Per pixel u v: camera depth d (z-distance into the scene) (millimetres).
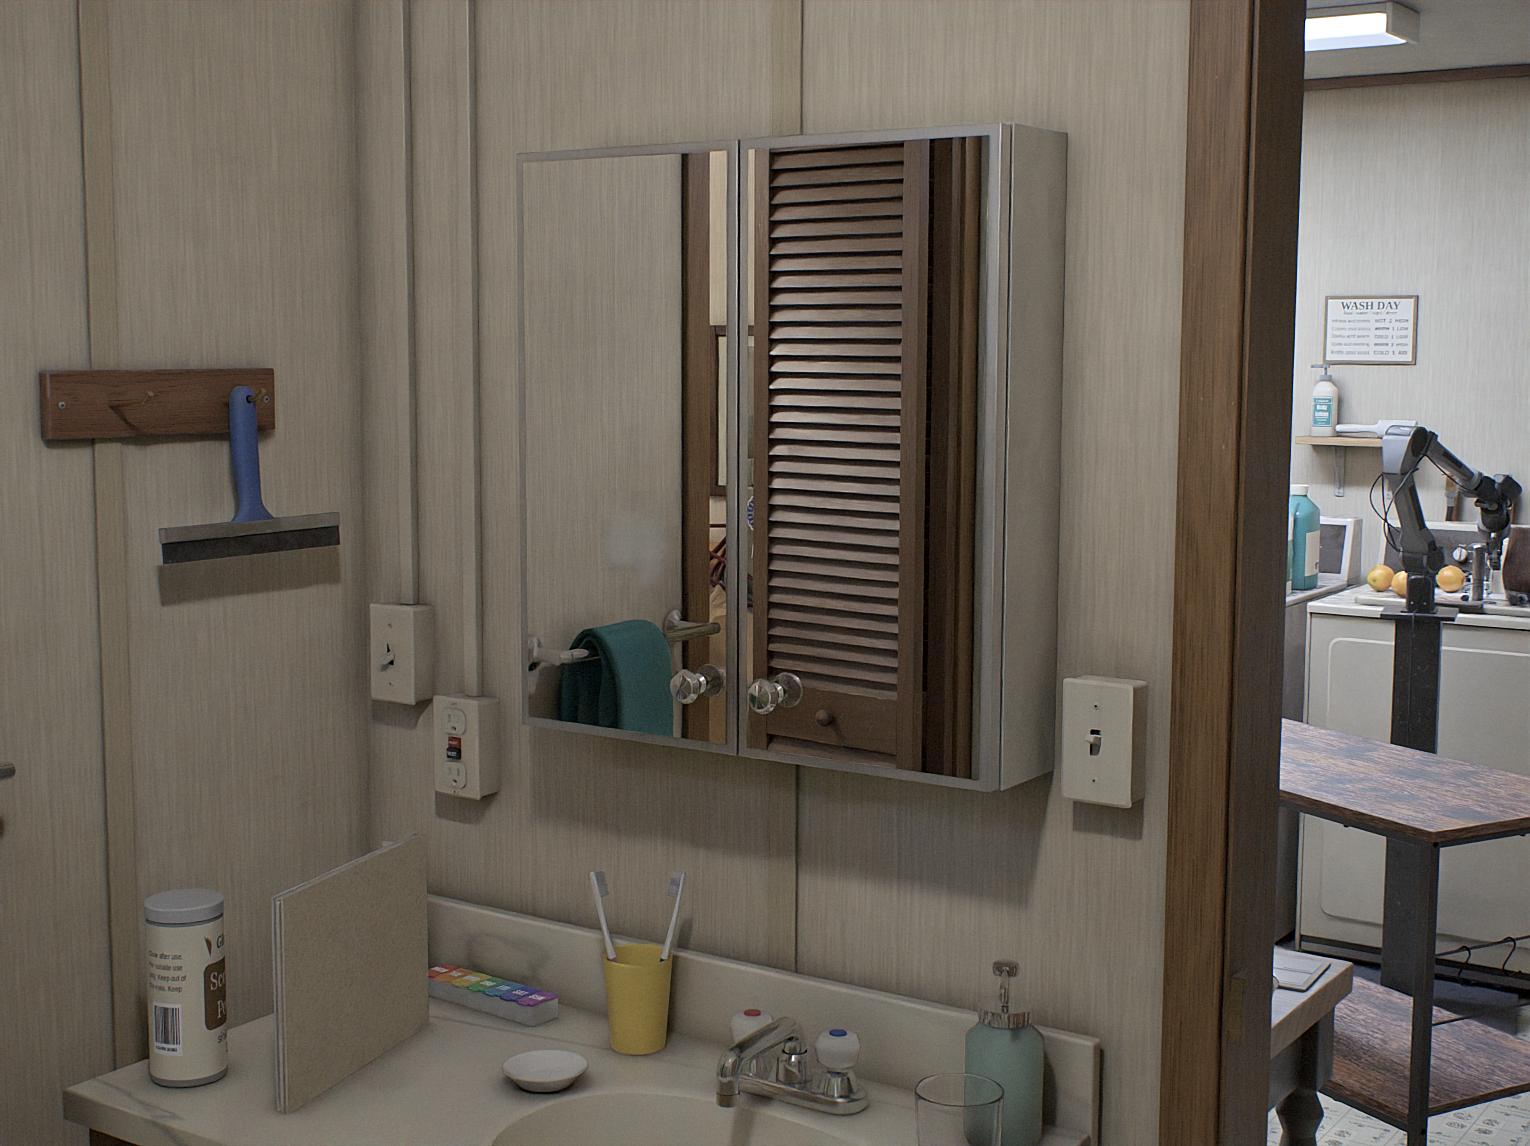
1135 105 1808
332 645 2379
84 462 2071
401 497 2351
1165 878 1863
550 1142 1975
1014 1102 1848
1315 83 5616
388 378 2363
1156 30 1790
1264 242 1784
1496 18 4552
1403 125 5508
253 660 2279
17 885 2039
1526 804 2889
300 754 2349
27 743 2037
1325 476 5723
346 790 2414
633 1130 2010
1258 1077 1923
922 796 2003
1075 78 1838
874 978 2056
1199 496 1796
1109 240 1835
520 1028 2184
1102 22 1818
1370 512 5660
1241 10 1733
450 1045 2131
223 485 2225
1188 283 1783
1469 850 4816
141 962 2176
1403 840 2783
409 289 2319
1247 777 1841
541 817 2292
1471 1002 4739
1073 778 1862
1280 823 5129
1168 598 1835
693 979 2151
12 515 2005
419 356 2332
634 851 2220
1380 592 5035
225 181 2199
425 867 2175
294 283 2291
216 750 2243
